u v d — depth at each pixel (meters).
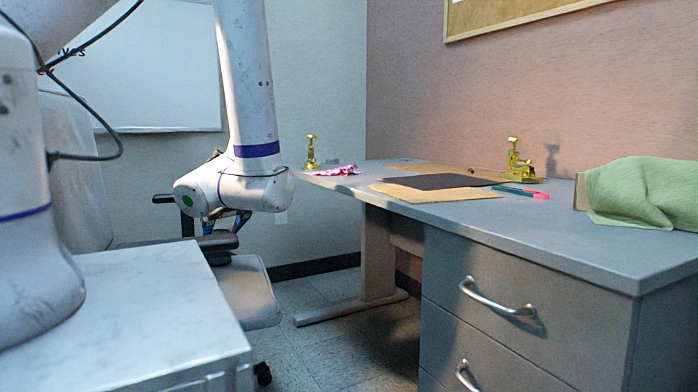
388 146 2.146
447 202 0.867
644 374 0.510
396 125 2.064
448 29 1.650
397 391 1.315
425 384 0.852
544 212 0.774
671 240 0.589
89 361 0.318
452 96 1.679
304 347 1.571
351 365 1.456
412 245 1.736
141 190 1.808
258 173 0.801
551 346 0.570
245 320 0.897
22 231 0.357
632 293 0.448
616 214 0.723
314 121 2.182
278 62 2.035
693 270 0.515
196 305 0.419
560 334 0.555
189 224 1.293
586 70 1.167
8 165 0.343
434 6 1.736
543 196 0.914
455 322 0.751
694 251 0.537
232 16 0.713
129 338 0.353
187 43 1.803
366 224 1.821
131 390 0.297
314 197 2.250
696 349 0.593
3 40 0.335
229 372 0.342
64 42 0.567
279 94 2.062
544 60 1.286
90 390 0.284
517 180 1.156
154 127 1.783
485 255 0.671
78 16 0.566
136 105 1.739
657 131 1.015
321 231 2.304
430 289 0.812
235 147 0.798
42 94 0.777
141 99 1.745
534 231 0.635
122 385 0.293
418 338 1.644
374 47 2.196
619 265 0.482
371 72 2.244
